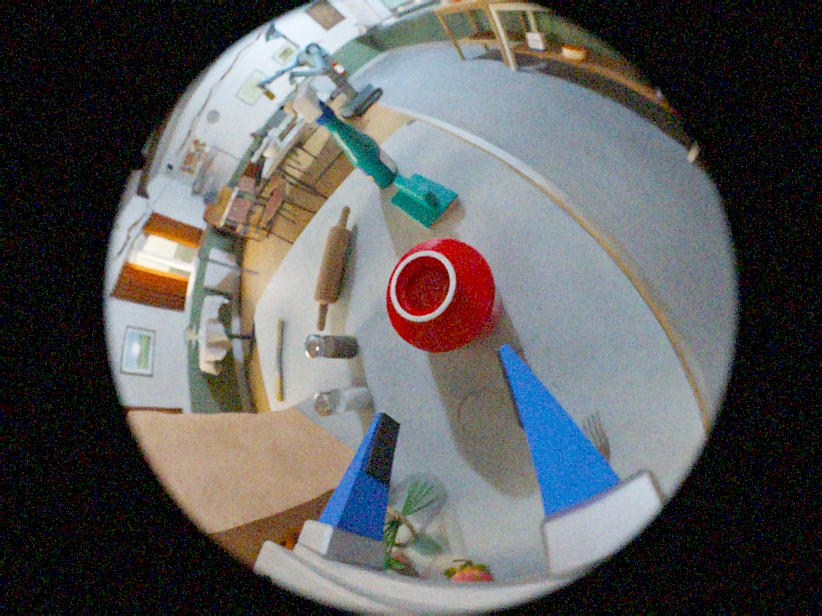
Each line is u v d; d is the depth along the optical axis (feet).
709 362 1.116
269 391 1.493
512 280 0.743
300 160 9.074
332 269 1.098
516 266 0.744
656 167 1.821
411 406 0.843
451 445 0.727
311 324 1.276
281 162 11.684
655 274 1.894
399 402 0.873
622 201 2.239
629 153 2.121
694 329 1.397
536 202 0.736
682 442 0.266
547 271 0.684
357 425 0.962
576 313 0.611
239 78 5.384
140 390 2.720
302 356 1.279
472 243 0.846
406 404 0.856
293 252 1.607
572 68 2.682
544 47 2.271
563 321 0.630
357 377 1.011
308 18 4.063
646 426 0.386
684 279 1.582
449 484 0.687
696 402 0.278
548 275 0.680
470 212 0.874
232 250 10.887
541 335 0.660
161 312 4.957
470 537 0.566
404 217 1.050
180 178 7.633
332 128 0.768
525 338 0.685
